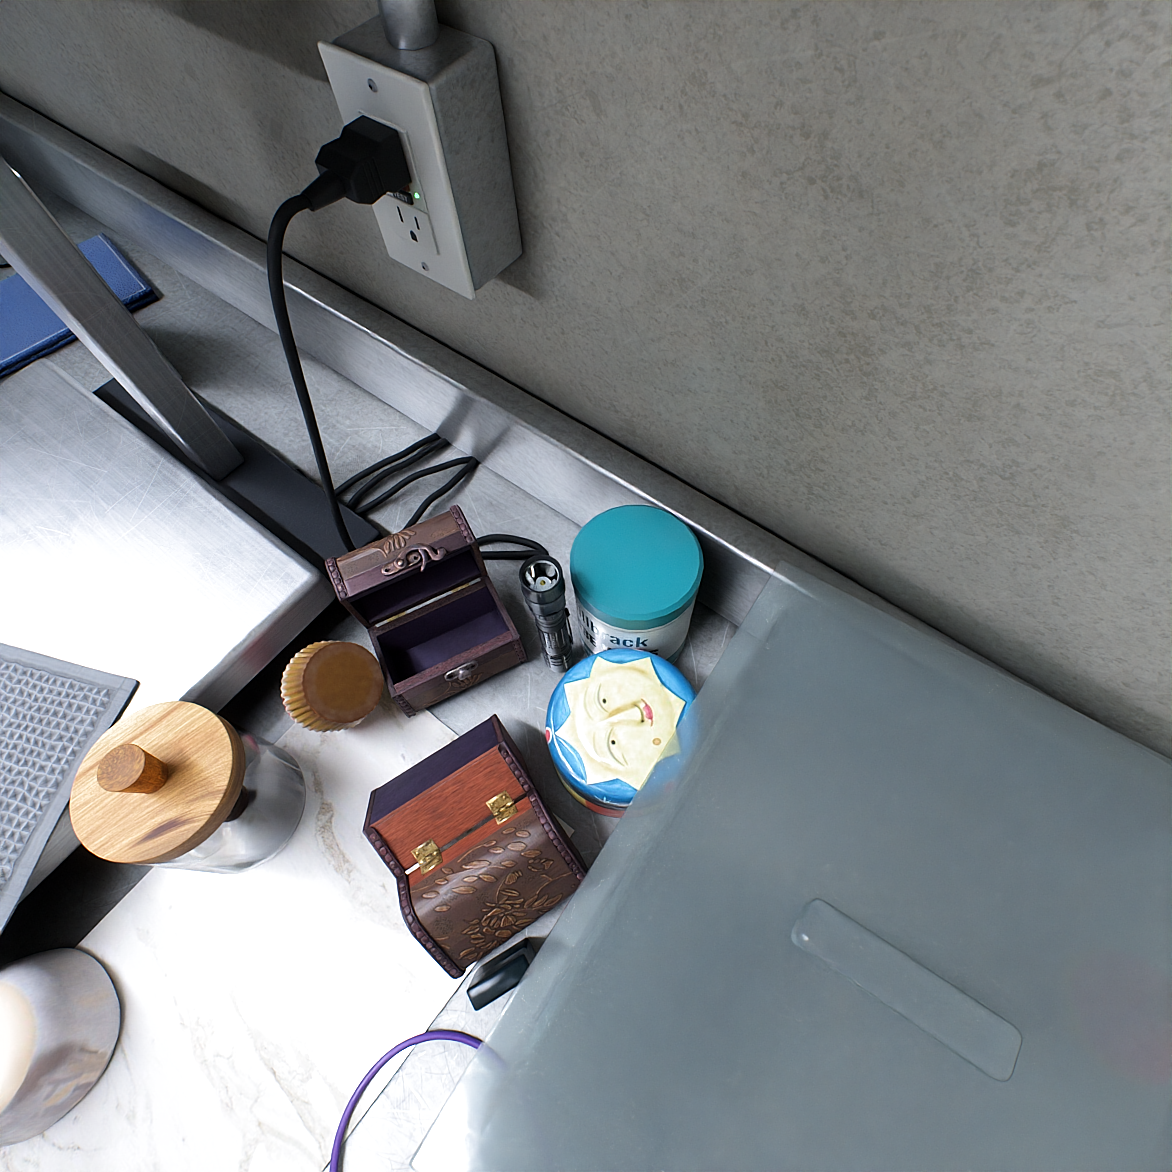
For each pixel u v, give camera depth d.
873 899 0.435
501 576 0.556
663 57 0.264
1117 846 0.418
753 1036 0.403
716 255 0.319
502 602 0.545
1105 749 0.378
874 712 0.489
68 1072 0.380
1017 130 0.211
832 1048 0.399
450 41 0.307
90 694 0.442
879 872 0.443
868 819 0.458
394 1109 0.392
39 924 0.445
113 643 0.462
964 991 0.410
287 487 0.572
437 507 0.591
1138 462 0.265
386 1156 0.382
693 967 0.421
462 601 0.511
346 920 0.437
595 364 0.444
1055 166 0.212
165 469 0.532
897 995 0.410
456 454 0.617
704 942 0.427
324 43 0.308
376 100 0.312
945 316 0.270
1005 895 0.434
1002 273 0.245
